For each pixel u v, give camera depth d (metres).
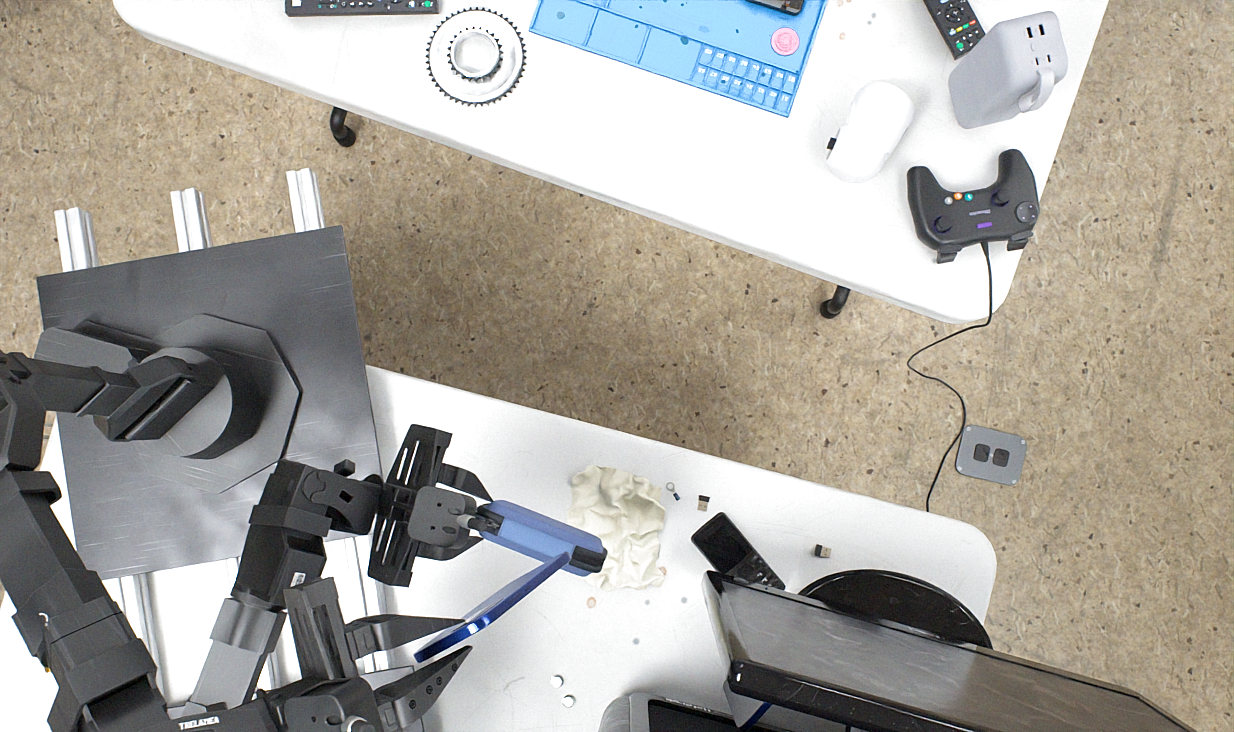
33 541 0.570
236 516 1.051
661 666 1.080
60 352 1.004
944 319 1.123
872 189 1.102
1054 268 1.722
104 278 1.062
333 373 1.057
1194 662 1.693
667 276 1.722
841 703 0.680
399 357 1.716
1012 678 0.891
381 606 1.061
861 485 1.706
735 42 1.107
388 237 1.725
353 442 1.054
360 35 1.110
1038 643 1.695
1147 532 1.702
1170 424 1.710
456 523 0.727
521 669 1.080
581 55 1.109
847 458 1.708
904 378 1.714
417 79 1.108
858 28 1.110
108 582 1.085
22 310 1.720
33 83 1.737
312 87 1.109
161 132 1.733
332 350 1.058
